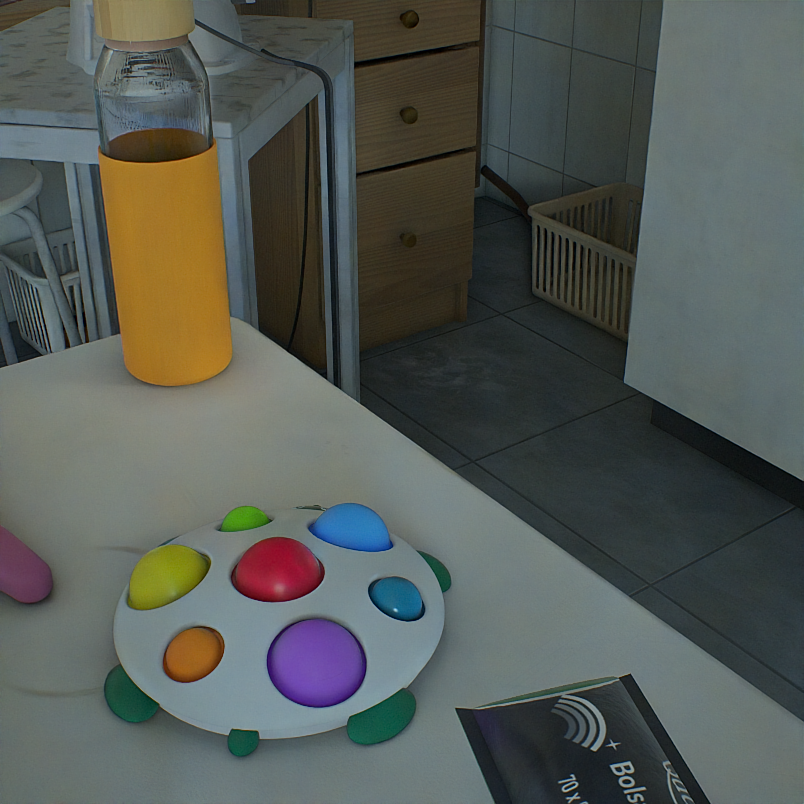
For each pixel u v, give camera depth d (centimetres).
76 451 68.0
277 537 53.4
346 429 70.1
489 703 46.0
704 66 172.0
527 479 198.8
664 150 183.1
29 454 67.7
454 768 47.5
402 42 209.6
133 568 58.6
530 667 52.6
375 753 48.2
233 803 45.9
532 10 280.8
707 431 203.3
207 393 73.8
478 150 270.4
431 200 228.5
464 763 47.7
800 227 166.7
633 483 197.8
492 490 196.0
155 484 65.1
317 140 208.7
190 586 53.0
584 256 242.6
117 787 46.6
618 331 242.1
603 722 42.9
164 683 49.3
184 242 69.7
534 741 43.0
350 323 172.1
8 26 165.9
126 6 63.3
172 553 53.6
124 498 63.9
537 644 53.9
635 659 53.0
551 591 57.2
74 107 119.8
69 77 129.8
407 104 215.8
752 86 166.2
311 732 49.0
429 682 51.8
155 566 53.1
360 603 52.0
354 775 47.2
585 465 202.5
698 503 192.8
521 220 300.5
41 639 54.1
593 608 56.1
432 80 216.9
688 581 175.4
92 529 61.4
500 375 230.1
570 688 44.8
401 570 54.9
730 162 173.4
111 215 69.7
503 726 44.5
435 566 57.5
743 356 182.4
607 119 271.6
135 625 52.0
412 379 228.6
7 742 48.6
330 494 64.3
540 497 194.2
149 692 49.5
